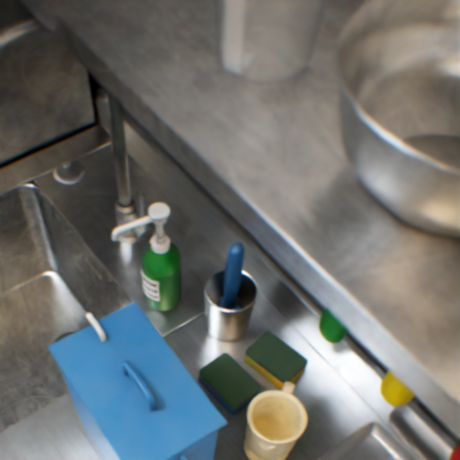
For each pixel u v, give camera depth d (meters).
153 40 0.575
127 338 0.770
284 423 0.900
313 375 0.996
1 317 1.374
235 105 0.529
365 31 0.436
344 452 0.923
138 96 0.538
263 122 0.518
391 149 0.369
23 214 1.274
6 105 1.151
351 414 0.960
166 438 0.701
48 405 0.970
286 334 1.036
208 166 0.497
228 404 0.939
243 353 1.017
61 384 1.287
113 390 0.732
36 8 0.630
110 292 1.159
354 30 0.421
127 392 0.731
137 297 1.076
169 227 1.158
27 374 1.300
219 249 1.131
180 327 1.047
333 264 0.441
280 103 0.530
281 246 0.466
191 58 0.562
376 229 0.458
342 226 0.459
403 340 0.408
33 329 1.358
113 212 1.178
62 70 1.166
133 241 1.137
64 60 1.153
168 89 0.540
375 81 0.476
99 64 0.572
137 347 0.763
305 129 0.513
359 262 0.442
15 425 0.953
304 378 0.993
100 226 1.160
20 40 0.735
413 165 0.364
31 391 1.279
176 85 0.543
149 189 1.208
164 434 0.703
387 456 0.920
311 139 0.507
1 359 1.319
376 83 0.477
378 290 0.429
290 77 0.547
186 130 0.514
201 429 0.706
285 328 1.042
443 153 0.492
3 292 1.405
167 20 0.591
